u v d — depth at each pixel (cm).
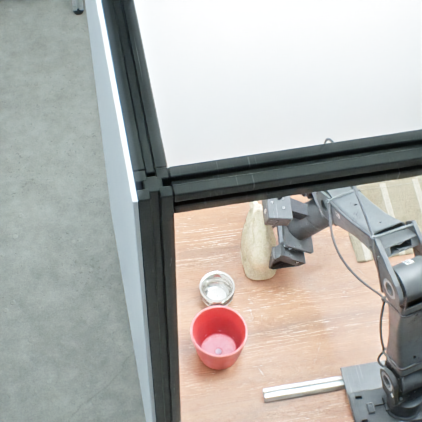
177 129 234.9
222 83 225.0
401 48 226.1
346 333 241.9
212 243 252.2
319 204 223.4
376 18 217.2
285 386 233.8
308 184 139.5
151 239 142.9
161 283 154.6
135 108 142.8
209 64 219.5
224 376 236.9
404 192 258.6
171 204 137.1
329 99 235.7
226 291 245.8
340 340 241.1
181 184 136.4
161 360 172.6
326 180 139.8
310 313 244.1
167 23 207.8
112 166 191.9
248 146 244.4
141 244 143.8
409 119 247.0
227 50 217.0
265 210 225.8
